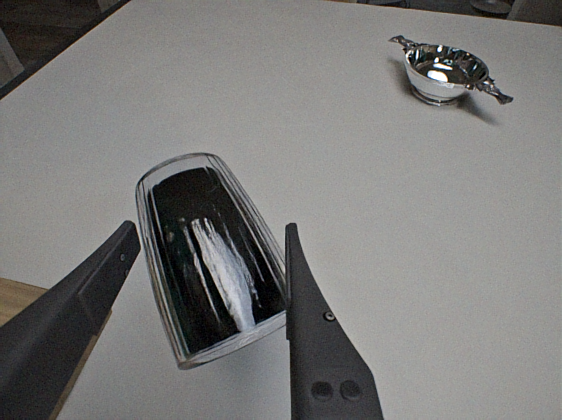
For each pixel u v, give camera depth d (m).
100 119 0.463
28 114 0.470
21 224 0.348
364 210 0.364
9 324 0.088
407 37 0.634
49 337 0.088
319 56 0.581
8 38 2.317
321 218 0.357
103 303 0.114
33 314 0.091
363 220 0.355
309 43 0.612
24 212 0.358
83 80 0.527
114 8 0.721
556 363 0.265
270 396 0.250
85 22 2.478
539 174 0.402
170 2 0.735
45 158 0.412
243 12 0.700
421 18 0.693
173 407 0.244
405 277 0.313
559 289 0.306
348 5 0.731
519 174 0.402
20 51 2.191
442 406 0.246
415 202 0.372
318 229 0.348
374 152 0.424
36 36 2.334
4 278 0.291
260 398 0.249
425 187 0.386
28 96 0.499
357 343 0.275
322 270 0.318
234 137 0.440
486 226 0.352
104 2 2.467
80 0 2.764
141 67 0.553
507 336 0.279
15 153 0.418
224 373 0.260
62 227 0.346
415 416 0.242
